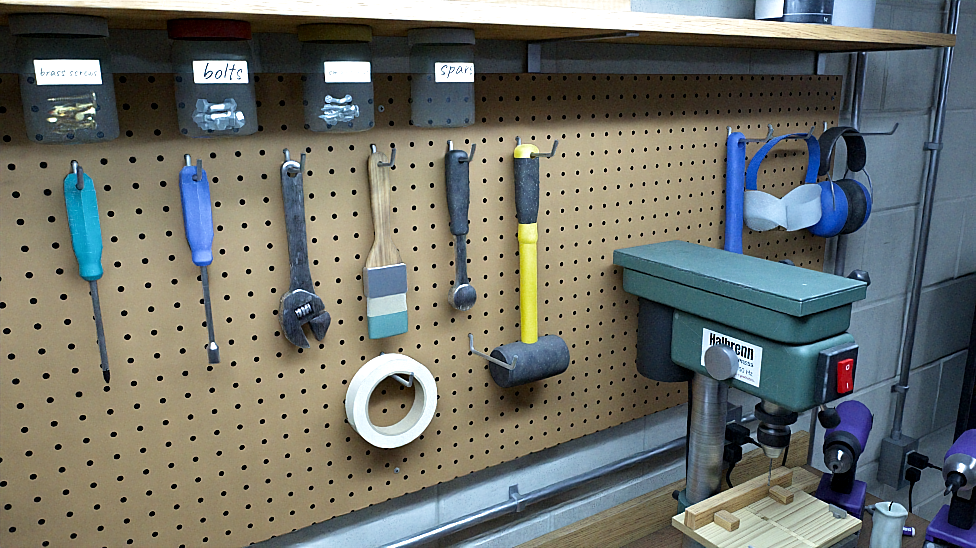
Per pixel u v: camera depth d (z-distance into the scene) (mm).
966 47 1564
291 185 791
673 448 1263
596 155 1036
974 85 1614
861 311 1547
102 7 521
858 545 1238
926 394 1787
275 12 585
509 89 936
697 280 924
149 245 743
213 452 823
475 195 941
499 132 941
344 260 862
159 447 790
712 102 1140
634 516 1243
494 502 1100
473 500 1076
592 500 1215
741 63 1194
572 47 1007
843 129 1256
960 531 1128
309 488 898
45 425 725
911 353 1656
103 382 746
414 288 920
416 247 910
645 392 1193
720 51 1162
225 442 828
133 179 723
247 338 818
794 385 839
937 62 1513
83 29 563
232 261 792
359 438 922
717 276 900
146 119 718
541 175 991
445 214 923
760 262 969
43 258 694
